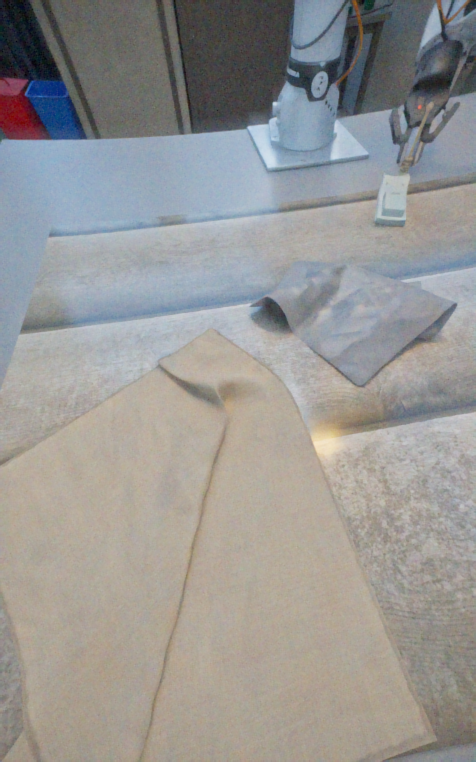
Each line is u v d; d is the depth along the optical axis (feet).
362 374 1.272
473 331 1.437
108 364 1.365
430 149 2.570
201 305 1.578
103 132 8.552
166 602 0.844
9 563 0.940
